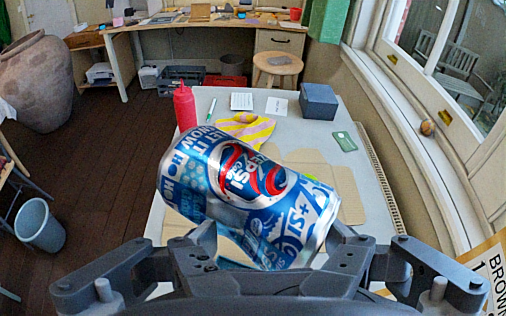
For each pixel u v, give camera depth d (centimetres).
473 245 33.1
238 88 87.4
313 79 166.2
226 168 13.4
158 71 211.4
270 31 159.9
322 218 11.5
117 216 126.7
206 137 15.0
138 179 146.8
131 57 227.8
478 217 37.6
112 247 112.9
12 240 99.9
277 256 12.0
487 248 18.2
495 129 34.7
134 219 126.7
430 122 54.2
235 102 78.9
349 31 97.9
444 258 6.0
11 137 166.8
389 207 60.6
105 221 123.4
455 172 47.7
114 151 162.8
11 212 113.7
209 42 225.7
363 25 91.5
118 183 143.3
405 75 72.7
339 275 5.3
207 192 13.5
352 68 97.5
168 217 49.3
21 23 172.9
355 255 6.9
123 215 127.6
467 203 40.8
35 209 101.0
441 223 43.2
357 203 54.1
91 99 210.8
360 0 84.1
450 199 41.7
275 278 6.9
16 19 165.7
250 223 13.0
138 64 239.4
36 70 124.0
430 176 47.1
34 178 137.6
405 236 8.5
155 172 151.9
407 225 58.6
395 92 73.1
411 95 68.5
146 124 185.5
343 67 111.2
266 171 13.3
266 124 69.0
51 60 134.4
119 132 177.5
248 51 233.4
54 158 153.3
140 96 214.4
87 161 154.0
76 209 126.0
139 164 155.7
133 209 131.2
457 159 47.7
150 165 155.8
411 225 56.7
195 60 239.6
